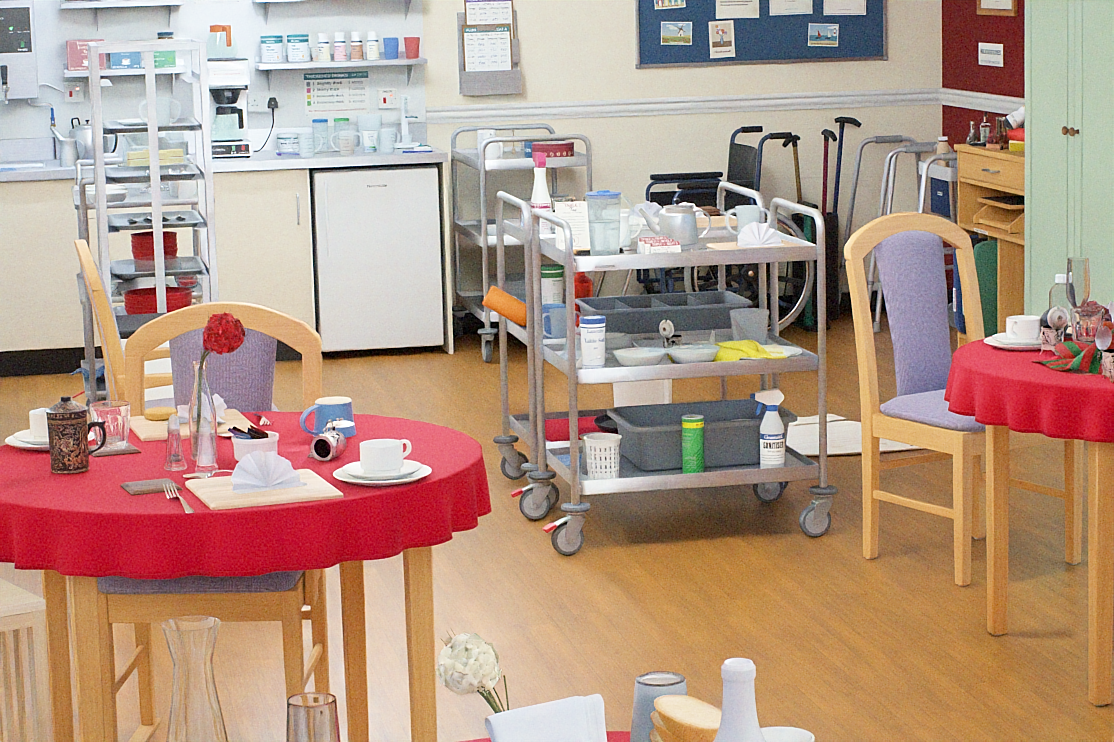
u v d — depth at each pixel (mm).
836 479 8503
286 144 11477
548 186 12002
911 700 5986
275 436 5150
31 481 4998
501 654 6479
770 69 12132
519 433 8429
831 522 7868
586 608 6913
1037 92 9871
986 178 10678
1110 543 5828
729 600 6957
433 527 4891
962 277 7508
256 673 6363
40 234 10972
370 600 7061
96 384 9184
